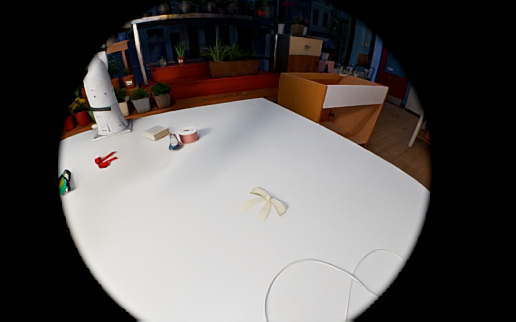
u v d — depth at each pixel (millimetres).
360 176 487
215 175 489
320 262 288
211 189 443
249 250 313
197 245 319
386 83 4008
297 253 307
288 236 336
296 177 484
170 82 1638
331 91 991
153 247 311
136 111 1407
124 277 259
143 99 1298
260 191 422
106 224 345
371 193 429
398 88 3758
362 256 294
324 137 689
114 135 704
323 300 239
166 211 383
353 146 634
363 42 3137
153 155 573
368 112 1400
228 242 326
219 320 220
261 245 321
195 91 1693
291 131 730
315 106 1077
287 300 243
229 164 533
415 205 386
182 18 1339
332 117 1818
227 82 1797
